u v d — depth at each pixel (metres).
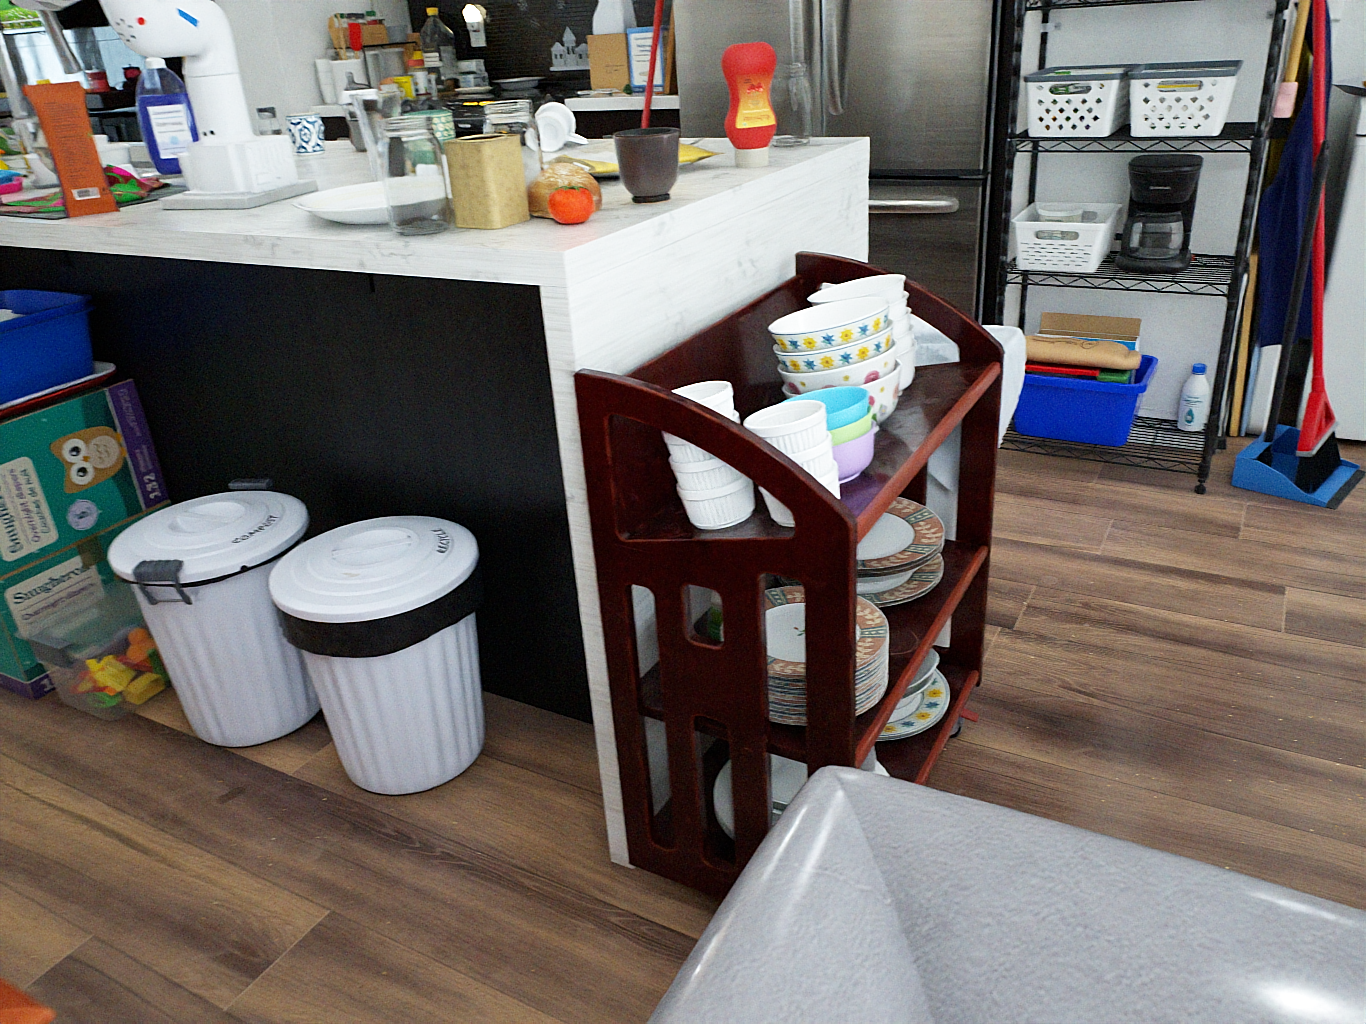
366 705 1.646
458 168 1.308
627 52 3.408
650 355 1.365
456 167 1.309
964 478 1.672
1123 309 2.752
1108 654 1.979
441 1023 1.345
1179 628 2.042
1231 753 1.707
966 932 0.561
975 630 1.777
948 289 2.928
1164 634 2.027
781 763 1.545
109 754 1.905
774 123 1.653
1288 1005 0.494
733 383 1.478
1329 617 2.041
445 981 1.403
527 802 1.713
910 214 2.893
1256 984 0.503
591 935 1.457
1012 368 1.895
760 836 1.337
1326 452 2.548
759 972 0.520
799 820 0.610
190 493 2.229
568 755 1.815
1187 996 0.508
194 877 1.610
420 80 3.916
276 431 1.995
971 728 1.809
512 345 1.615
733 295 1.546
